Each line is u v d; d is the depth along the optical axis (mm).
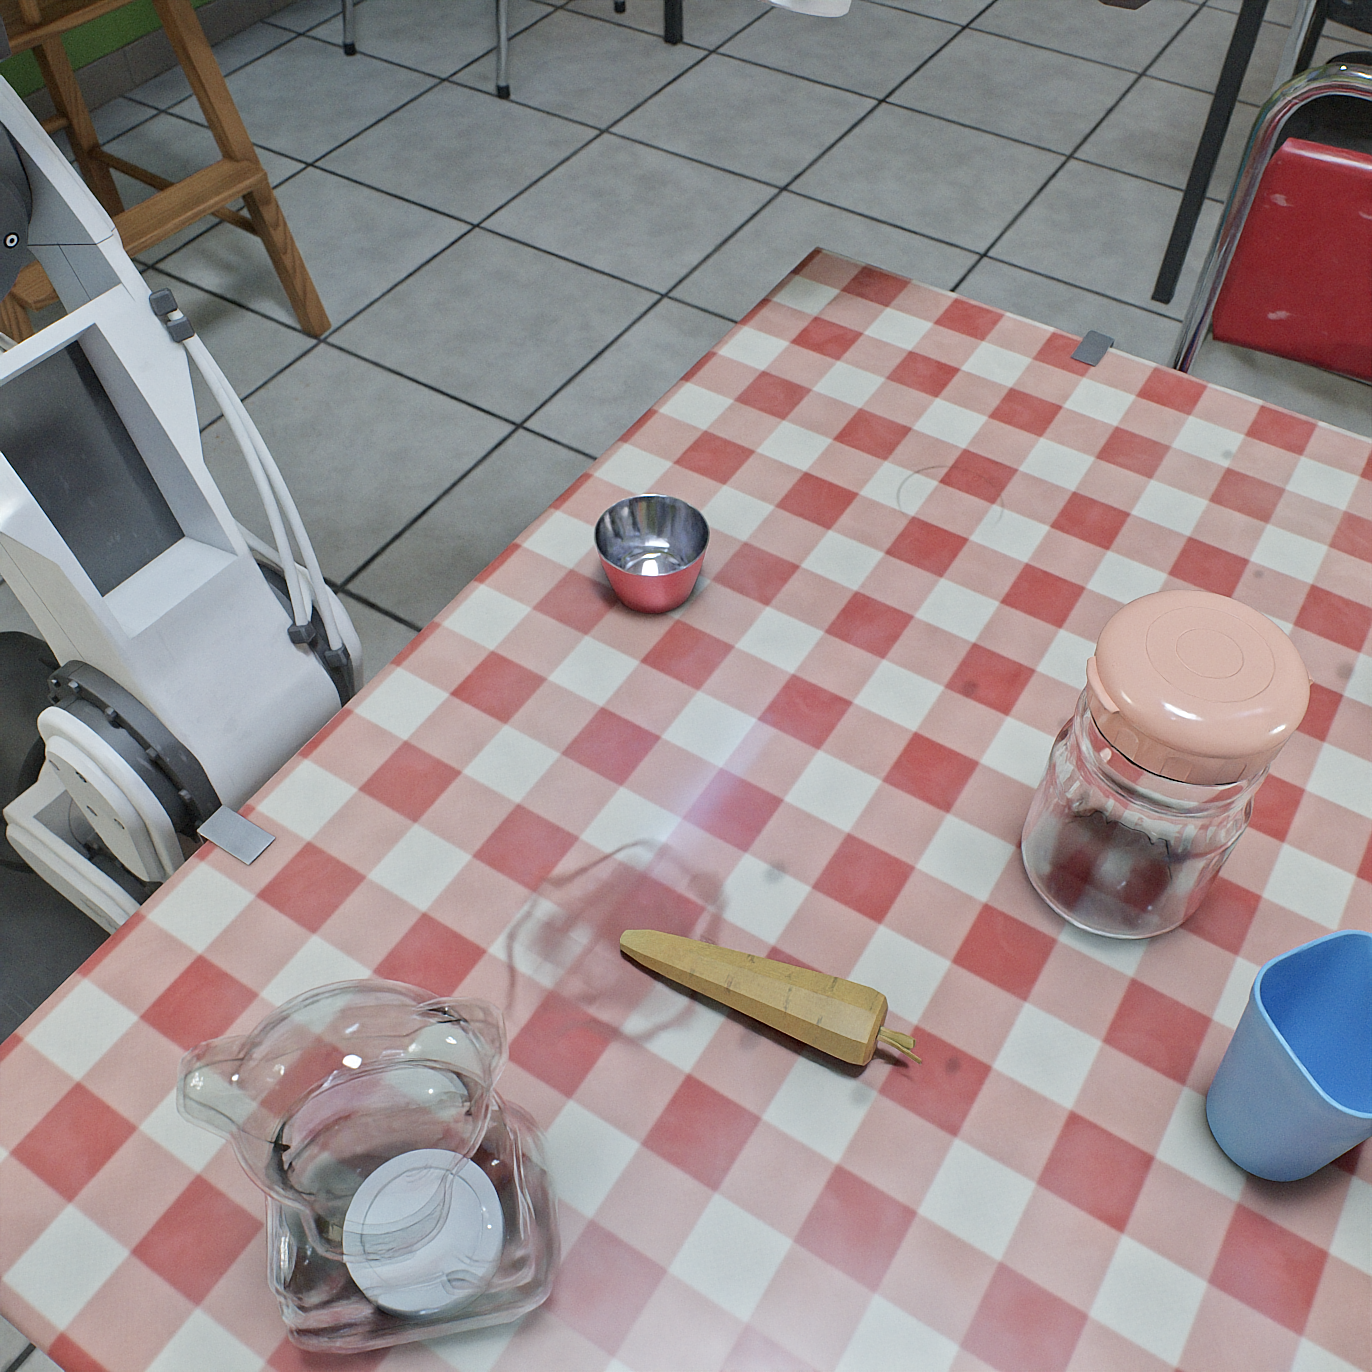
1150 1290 493
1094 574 733
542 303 2172
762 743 658
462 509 1857
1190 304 1102
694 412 822
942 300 899
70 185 691
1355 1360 477
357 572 1778
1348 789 640
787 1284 495
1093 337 870
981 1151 527
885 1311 489
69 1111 538
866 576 732
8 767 1163
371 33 2809
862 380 843
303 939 588
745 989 547
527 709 672
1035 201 2375
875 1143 530
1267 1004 500
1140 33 2811
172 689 777
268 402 2010
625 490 777
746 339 870
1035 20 2848
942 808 633
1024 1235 506
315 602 854
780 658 694
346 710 672
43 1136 531
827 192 2392
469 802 636
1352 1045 506
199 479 759
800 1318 488
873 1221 510
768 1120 536
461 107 2598
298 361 2075
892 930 591
